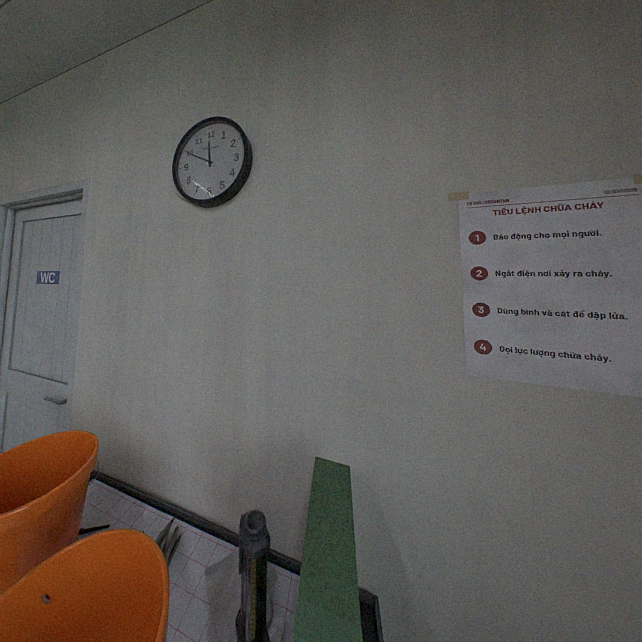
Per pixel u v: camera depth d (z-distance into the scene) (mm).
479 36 521
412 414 511
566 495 420
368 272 565
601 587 398
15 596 319
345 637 230
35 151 1133
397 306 537
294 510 583
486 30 517
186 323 742
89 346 893
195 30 823
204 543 605
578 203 443
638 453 394
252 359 654
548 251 453
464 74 525
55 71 1090
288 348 620
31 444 609
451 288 504
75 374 909
